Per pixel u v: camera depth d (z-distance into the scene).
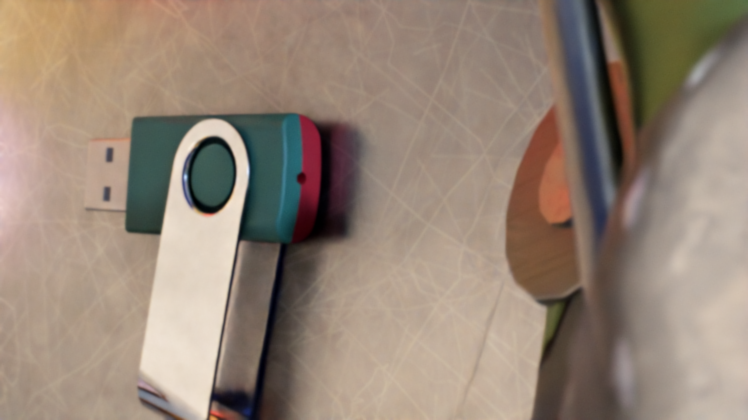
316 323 0.185
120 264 0.216
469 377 0.167
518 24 0.165
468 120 0.169
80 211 0.224
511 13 0.166
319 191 0.184
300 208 0.182
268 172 0.181
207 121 0.188
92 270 0.221
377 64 0.181
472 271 0.167
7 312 0.238
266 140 0.181
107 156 0.209
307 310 0.186
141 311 0.211
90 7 0.226
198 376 0.186
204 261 0.187
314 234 0.186
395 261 0.176
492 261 0.165
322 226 0.185
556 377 0.071
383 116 0.179
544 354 0.074
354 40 0.184
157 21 0.213
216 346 0.184
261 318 0.191
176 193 0.192
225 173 0.186
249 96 0.197
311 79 0.189
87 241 0.222
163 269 0.193
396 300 0.176
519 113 0.164
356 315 0.180
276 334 0.190
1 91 0.244
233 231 0.183
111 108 0.220
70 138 0.228
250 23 0.198
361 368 0.179
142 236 0.212
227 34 0.202
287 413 0.188
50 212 0.230
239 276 0.195
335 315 0.183
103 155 0.209
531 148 0.081
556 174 0.076
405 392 0.174
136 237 0.213
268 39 0.195
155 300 0.194
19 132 0.239
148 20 0.215
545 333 0.075
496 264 0.165
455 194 0.170
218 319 0.184
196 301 0.188
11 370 0.236
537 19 0.163
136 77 0.216
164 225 0.193
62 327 0.226
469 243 0.168
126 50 0.218
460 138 0.170
